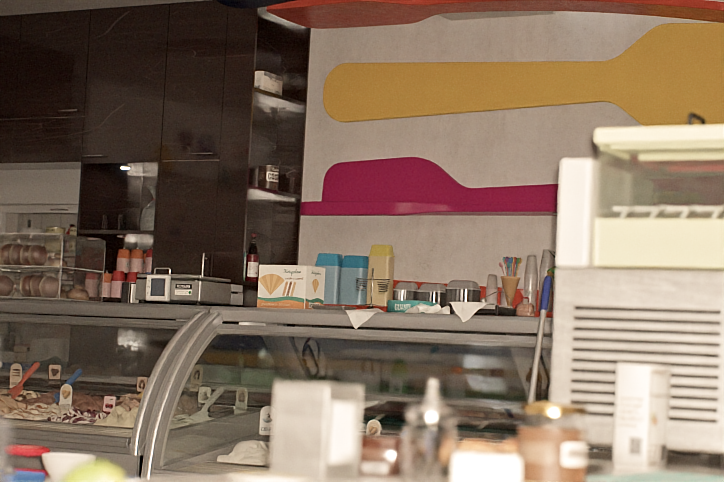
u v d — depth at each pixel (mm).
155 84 9847
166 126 9781
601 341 3488
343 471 2502
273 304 6719
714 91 8705
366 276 9560
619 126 9039
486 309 6197
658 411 3223
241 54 9563
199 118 9669
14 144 10342
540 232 9213
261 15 9930
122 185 10397
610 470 3104
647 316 3444
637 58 8923
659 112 8837
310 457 2461
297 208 9974
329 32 9997
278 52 10099
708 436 3360
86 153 10056
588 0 8503
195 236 9611
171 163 9740
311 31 10060
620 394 3225
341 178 9814
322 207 9473
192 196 9646
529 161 9282
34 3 10109
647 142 3484
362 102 9736
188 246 9630
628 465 3202
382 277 9460
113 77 10005
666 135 3459
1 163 10388
